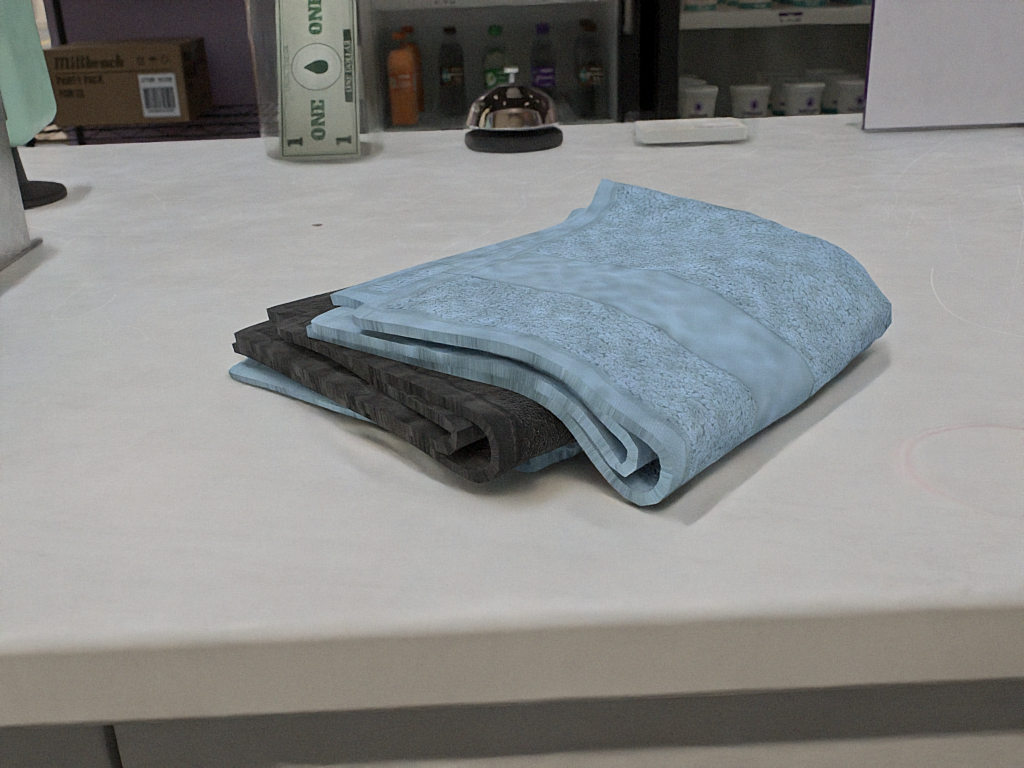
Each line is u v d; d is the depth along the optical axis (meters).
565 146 0.917
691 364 0.349
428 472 0.353
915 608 0.278
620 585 0.287
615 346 0.343
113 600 0.289
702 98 2.678
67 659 0.275
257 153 0.939
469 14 3.084
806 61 3.161
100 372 0.450
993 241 0.590
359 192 0.770
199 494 0.344
